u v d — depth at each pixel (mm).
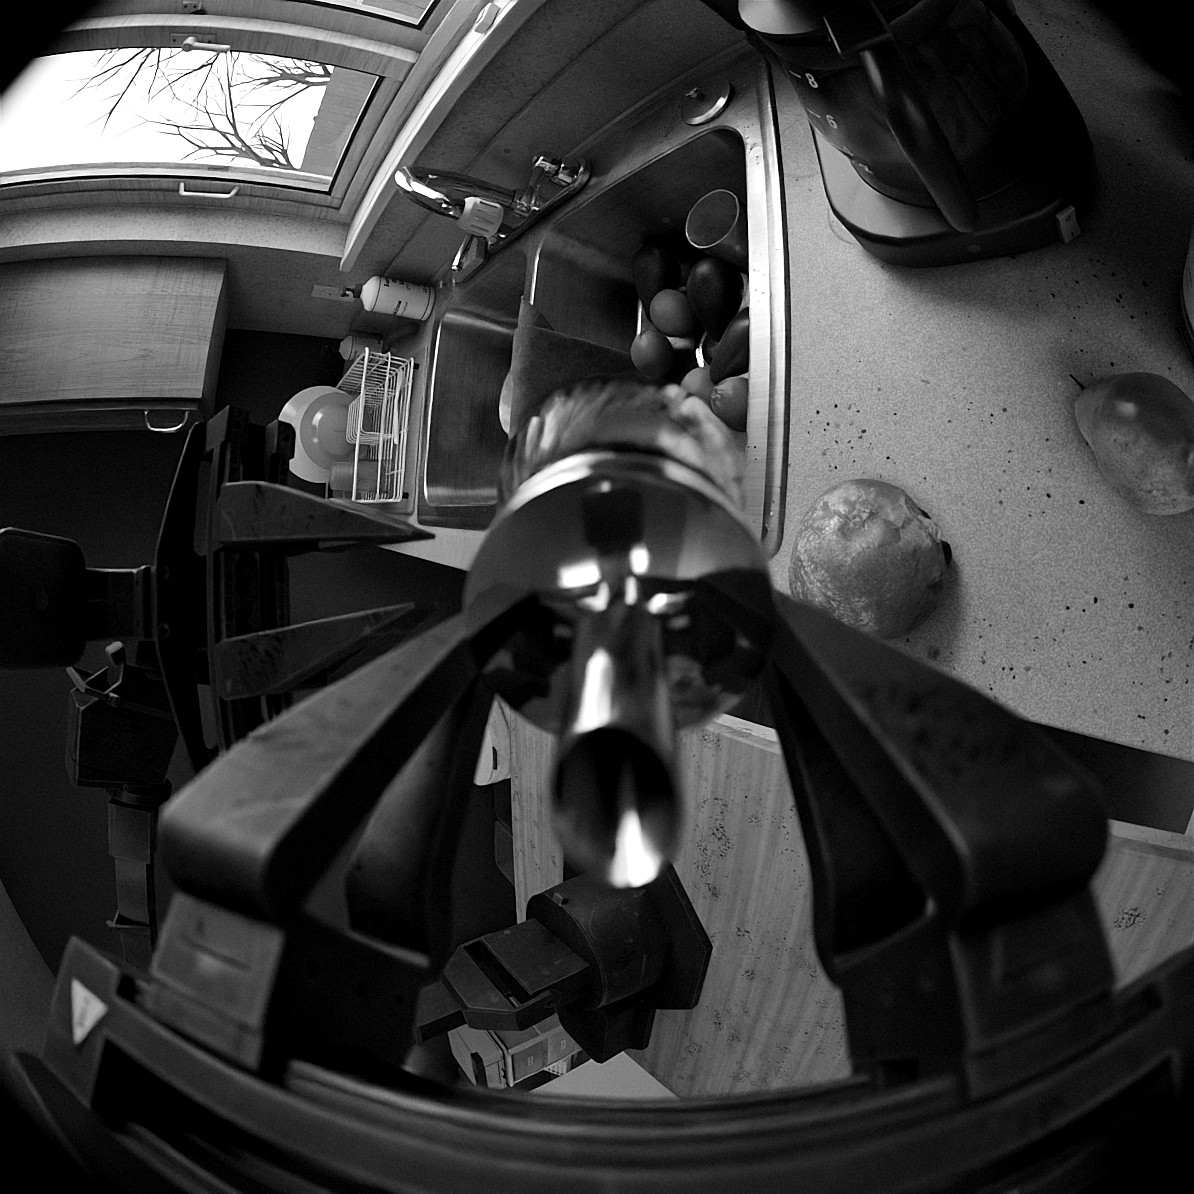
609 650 59
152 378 690
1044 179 136
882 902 62
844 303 291
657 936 378
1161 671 153
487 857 1955
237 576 178
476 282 752
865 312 280
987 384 225
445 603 1701
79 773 156
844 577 253
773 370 341
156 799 196
